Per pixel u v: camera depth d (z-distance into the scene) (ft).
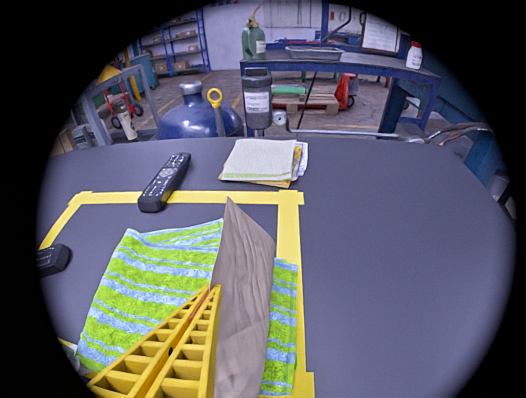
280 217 1.186
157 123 3.585
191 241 0.993
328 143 1.788
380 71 2.091
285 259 0.978
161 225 1.162
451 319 0.778
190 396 0.198
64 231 1.150
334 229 1.120
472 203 1.261
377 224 1.140
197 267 0.850
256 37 1.921
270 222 1.163
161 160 1.661
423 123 2.470
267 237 0.745
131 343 0.637
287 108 8.574
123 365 0.221
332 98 8.787
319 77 14.054
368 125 7.897
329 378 0.671
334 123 7.970
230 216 0.566
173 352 0.244
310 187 1.369
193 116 2.564
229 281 0.521
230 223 0.557
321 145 1.763
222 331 0.496
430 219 1.162
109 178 1.522
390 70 2.067
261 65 2.140
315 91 9.582
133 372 0.226
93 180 1.520
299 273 0.944
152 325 0.688
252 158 1.434
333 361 0.707
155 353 0.254
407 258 0.987
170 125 2.566
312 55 2.078
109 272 0.784
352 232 1.104
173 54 15.144
